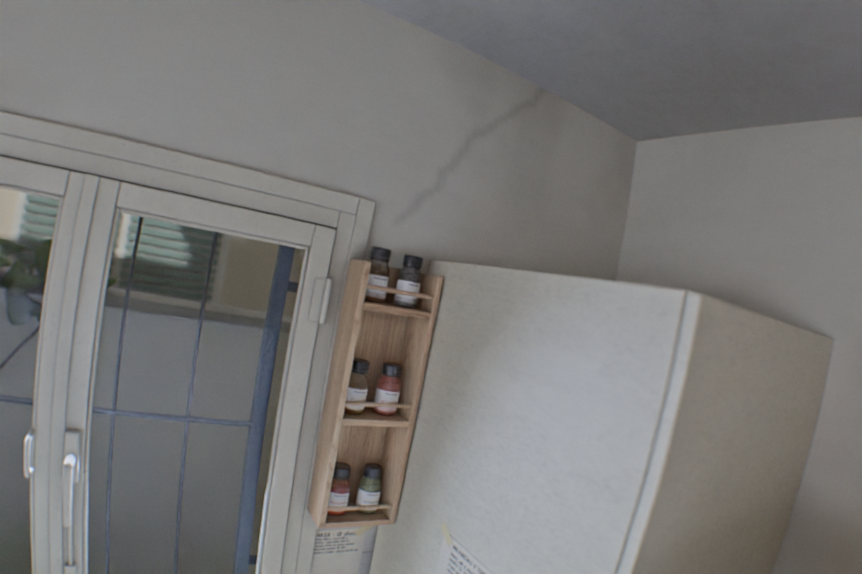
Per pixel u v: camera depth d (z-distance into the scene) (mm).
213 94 750
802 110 844
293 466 865
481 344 793
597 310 602
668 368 501
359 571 977
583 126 1183
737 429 574
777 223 926
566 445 603
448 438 824
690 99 960
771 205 942
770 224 940
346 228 885
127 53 670
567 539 567
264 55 784
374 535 988
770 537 734
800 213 883
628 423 531
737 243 1004
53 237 636
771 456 664
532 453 652
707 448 533
